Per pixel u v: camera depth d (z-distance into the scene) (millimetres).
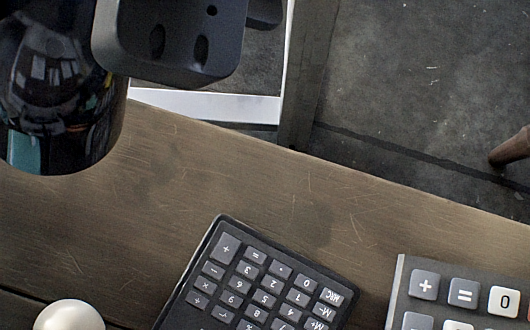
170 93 1399
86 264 727
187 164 742
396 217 737
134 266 727
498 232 735
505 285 715
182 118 749
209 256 714
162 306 721
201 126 748
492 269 730
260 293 708
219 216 720
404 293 712
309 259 717
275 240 732
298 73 1179
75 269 726
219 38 393
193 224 734
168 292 723
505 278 716
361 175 742
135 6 380
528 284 715
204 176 741
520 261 731
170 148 745
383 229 735
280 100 1399
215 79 391
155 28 384
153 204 736
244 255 713
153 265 727
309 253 730
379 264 730
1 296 721
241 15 397
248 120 1393
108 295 722
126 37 377
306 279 710
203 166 742
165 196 737
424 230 735
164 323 704
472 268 717
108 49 384
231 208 736
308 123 1368
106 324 719
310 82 1207
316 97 1260
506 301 709
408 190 741
